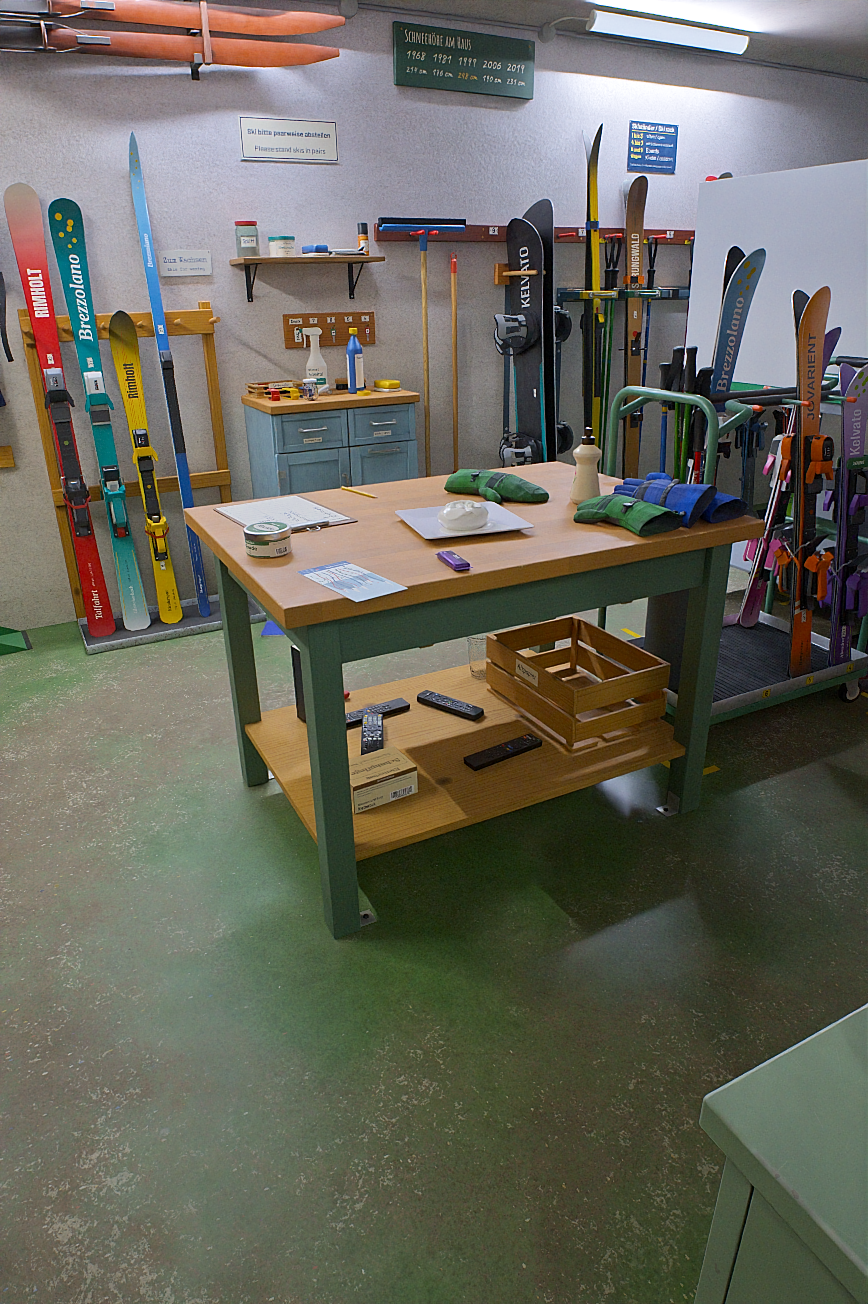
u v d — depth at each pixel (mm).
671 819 2098
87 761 2414
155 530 3232
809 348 2218
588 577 1723
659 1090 1385
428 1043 1486
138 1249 1159
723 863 1933
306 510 1963
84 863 1978
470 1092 1392
